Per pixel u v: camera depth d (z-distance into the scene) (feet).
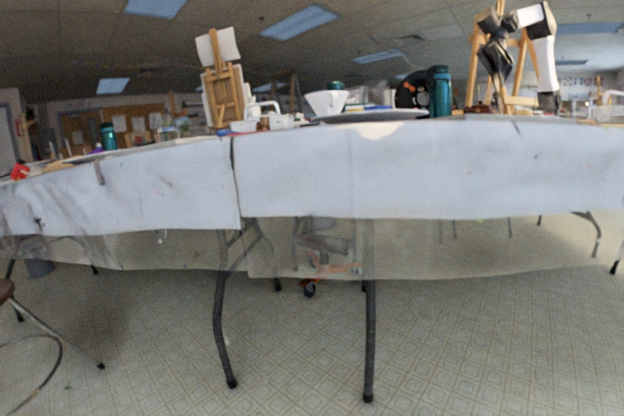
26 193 1.581
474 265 4.137
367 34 11.744
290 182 1.181
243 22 9.286
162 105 13.745
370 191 1.120
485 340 2.539
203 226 1.339
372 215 1.146
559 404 1.592
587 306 2.589
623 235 4.155
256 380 2.426
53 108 13.161
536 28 2.147
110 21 6.756
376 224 6.605
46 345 2.703
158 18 7.505
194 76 16.018
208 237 6.710
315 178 1.166
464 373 2.193
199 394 2.241
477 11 8.381
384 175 1.097
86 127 15.118
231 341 3.007
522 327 2.581
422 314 3.175
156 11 7.035
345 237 5.970
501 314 2.879
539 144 0.933
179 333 3.147
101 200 1.445
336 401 2.134
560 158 0.932
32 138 11.525
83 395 2.059
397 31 11.267
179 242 6.504
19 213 1.689
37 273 4.749
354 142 1.109
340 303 3.630
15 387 1.951
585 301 2.685
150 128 13.477
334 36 11.910
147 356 2.712
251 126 3.021
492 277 3.702
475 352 2.412
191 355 2.767
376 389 2.211
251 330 3.199
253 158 1.193
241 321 3.384
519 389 1.860
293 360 2.677
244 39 11.153
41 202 1.580
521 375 1.992
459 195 1.065
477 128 1.003
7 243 7.646
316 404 2.121
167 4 6.792
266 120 2.665
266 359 2.709
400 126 1.067
